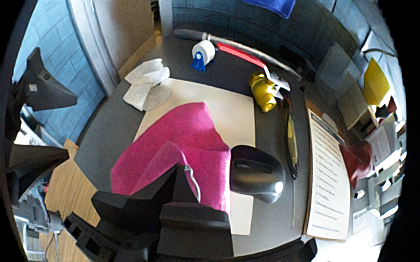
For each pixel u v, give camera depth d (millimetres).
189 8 424
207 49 250
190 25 435
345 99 264
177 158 121
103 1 656
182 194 72
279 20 326
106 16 794
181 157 115
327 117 238
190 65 288
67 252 117
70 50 665
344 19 132
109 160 172
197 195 134
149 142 182
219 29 429
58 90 62
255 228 140
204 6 398
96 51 901
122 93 241
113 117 211
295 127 225
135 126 205
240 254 124
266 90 209
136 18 1264
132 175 160
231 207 154
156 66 279
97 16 688
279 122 228
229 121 218
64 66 659
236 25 418
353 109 215
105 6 714
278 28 348
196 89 250
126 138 193
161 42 352
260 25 379
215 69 289
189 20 466
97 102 1312
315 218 132
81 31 614
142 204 58
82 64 896
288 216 145
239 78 280
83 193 221
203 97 241
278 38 378
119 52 1211
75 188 220
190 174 113
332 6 144
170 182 95
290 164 171
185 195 71
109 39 976
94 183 150
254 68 309
